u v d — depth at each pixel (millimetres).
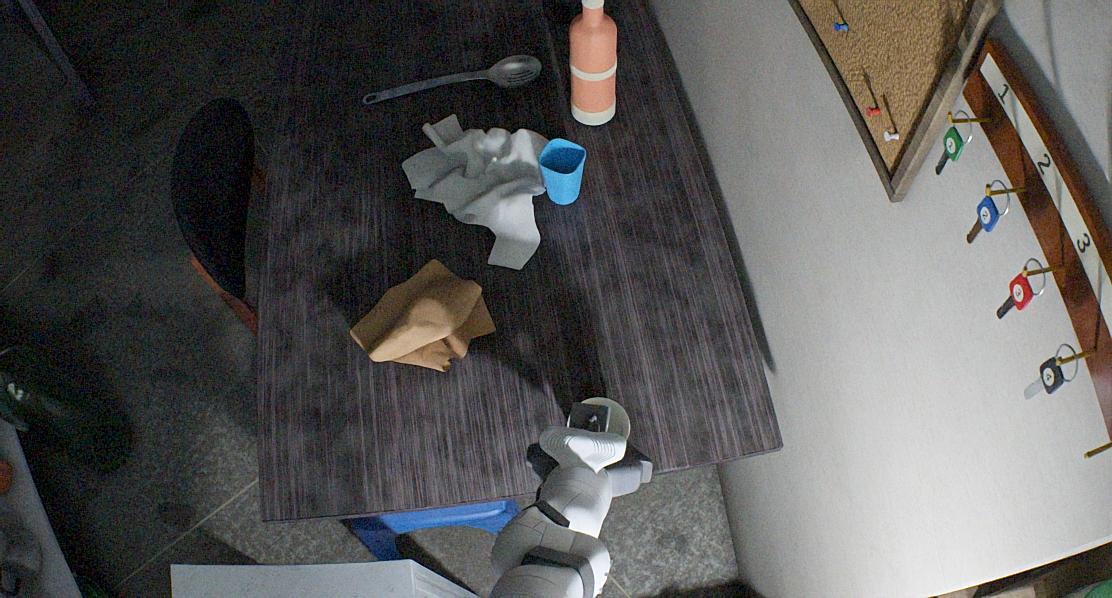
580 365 1085
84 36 2683
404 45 1414
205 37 2552
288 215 1234
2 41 2801
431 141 1290
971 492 588
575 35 1113
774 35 924
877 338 782
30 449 1782
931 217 621
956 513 618
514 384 1075
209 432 1806
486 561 1640
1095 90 352
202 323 1959
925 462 684
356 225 1216
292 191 1257
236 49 2494
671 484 1706
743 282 1298
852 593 904
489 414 1056
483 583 1615
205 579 926
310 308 1147
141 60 2534
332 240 1204
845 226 827
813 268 954
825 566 1013
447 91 1346
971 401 584
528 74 1356
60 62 2144
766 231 1127
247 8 2612
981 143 512
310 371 1097
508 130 1293
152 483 1739
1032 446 485
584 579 582
